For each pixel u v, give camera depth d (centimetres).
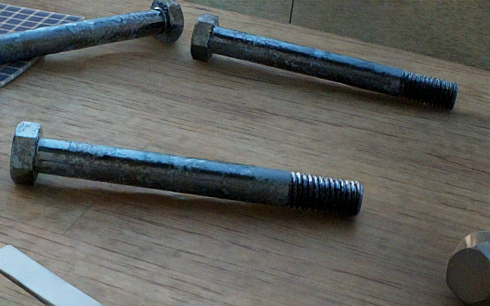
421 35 212.4
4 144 38.6
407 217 35.2
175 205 35.1
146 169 34.7
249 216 34.7
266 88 44.6
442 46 211.4
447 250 33.4
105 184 36.2
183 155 38.5
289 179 34.4
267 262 32.3
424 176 38.0
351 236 33.9
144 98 42.9
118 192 35.7
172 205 35.1
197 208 35.0
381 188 37.0
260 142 39.8
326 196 34.2
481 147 40.6
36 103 41.9
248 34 45.8
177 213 34.7
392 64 48.2
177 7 47.7
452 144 40.7
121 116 41.2
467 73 47.9
